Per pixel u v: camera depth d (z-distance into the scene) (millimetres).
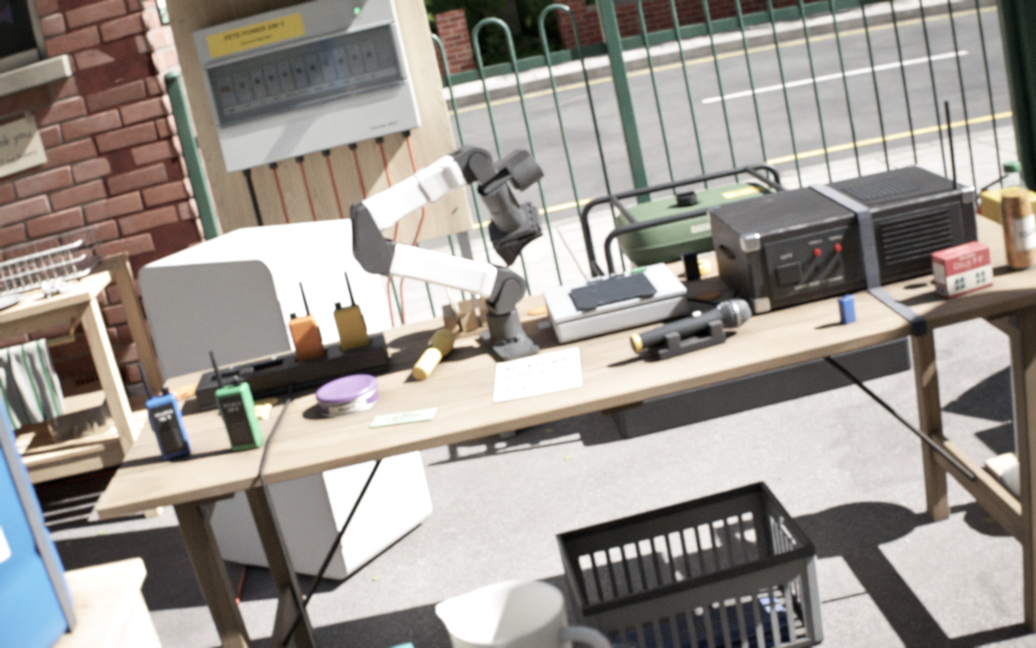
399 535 3315
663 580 2876
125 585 1169
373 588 3136
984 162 6109
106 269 3919
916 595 2555
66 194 4116
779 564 2396
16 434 4117
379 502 3234
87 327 3688
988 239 2383
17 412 3663
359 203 2250
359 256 2212
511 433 3934
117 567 1214
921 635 2408
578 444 3767
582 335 2302
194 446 2195
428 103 3896
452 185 2245
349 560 3138
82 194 4122
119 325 4267
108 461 3831
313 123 3745
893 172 2440
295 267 2988
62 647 1063
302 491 3125
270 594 3211
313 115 3738
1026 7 4182
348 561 3135
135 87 4037
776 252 2200
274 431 2167
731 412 3724
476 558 3186
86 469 3832
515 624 1196
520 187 2287
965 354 3766
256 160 3760
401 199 2230
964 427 3278
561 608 1118
